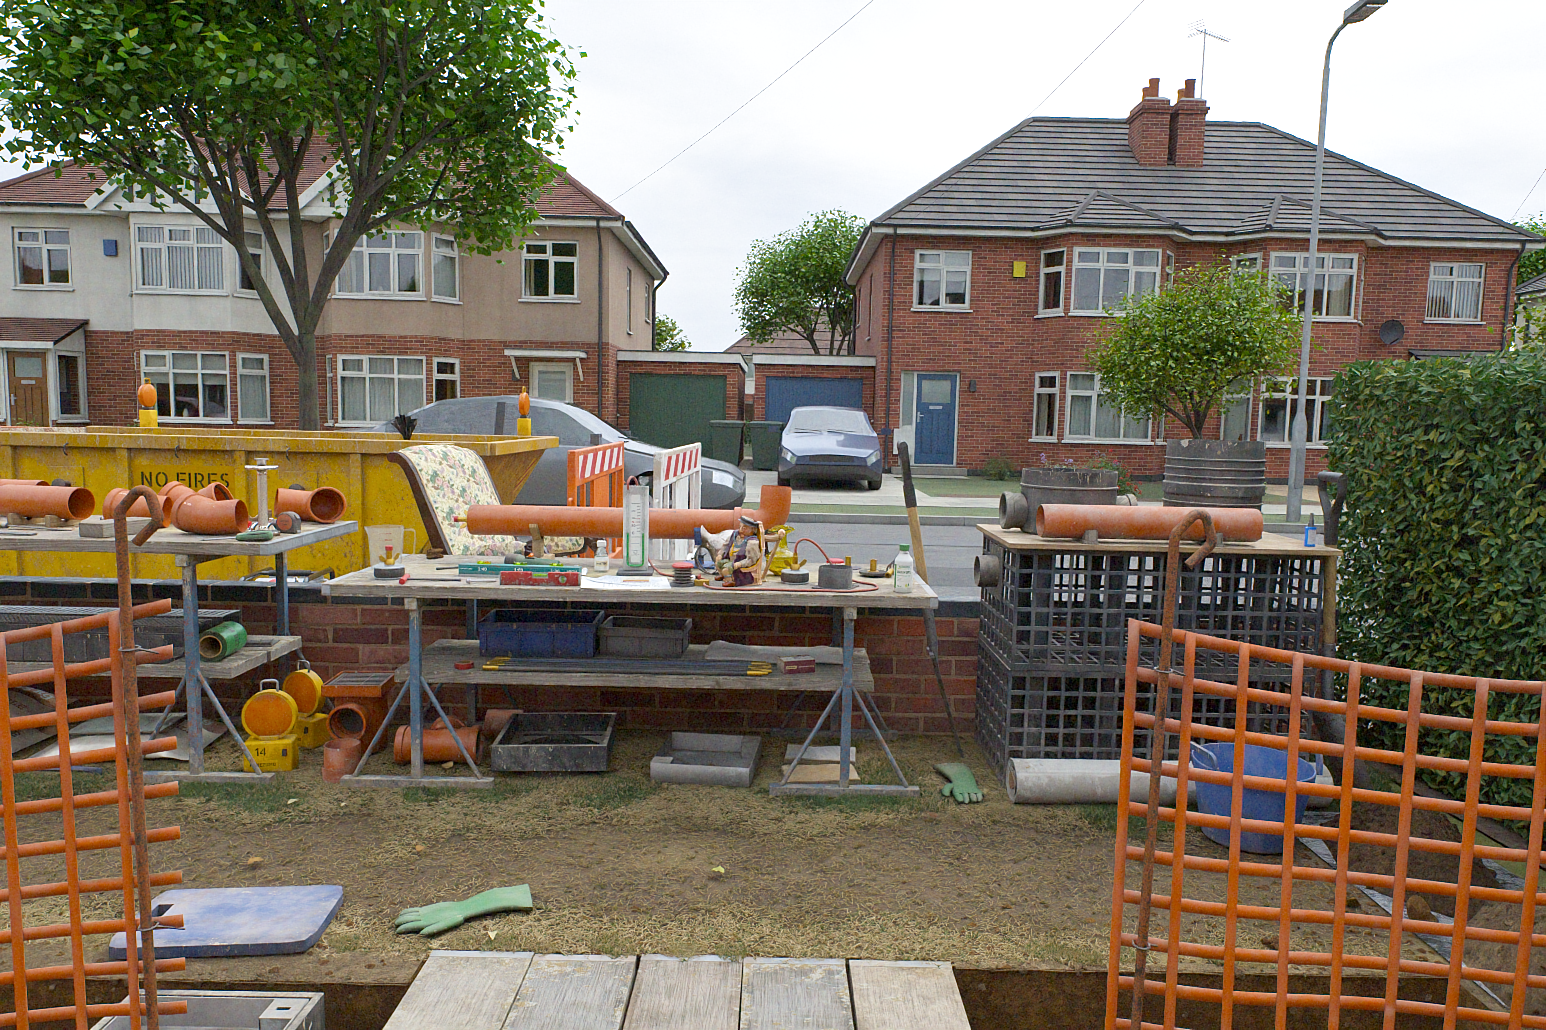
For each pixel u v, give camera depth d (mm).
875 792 3195
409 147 13795
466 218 14058
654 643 3473
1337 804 3239
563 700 3824
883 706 3835
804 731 3770
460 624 3793
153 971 1352
